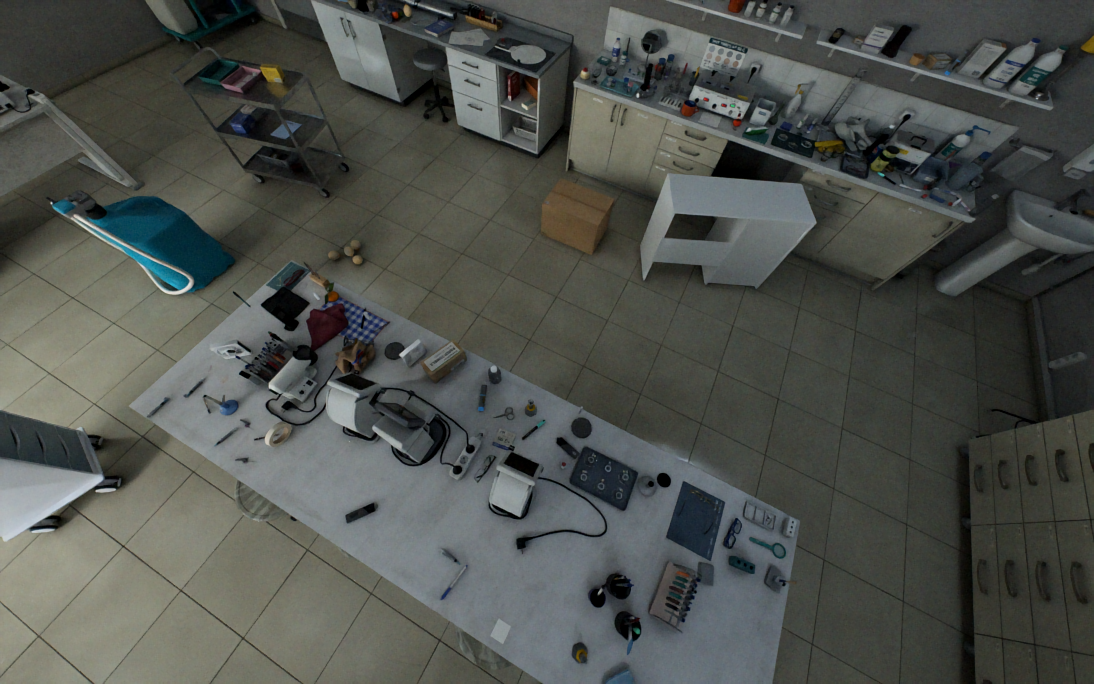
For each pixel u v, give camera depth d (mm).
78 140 3142
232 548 2213
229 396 1868
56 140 3052
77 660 1950
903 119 2789
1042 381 2962
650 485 1704
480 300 3113
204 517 2281
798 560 2335
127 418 2529
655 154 3326
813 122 2871
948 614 2241
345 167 3683
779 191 2775
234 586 2129
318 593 2134
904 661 2124
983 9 2285
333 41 3951
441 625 2094
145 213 2589
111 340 2784
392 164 3828
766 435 2698
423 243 3366
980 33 2360
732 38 2934
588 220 3114
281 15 4827
